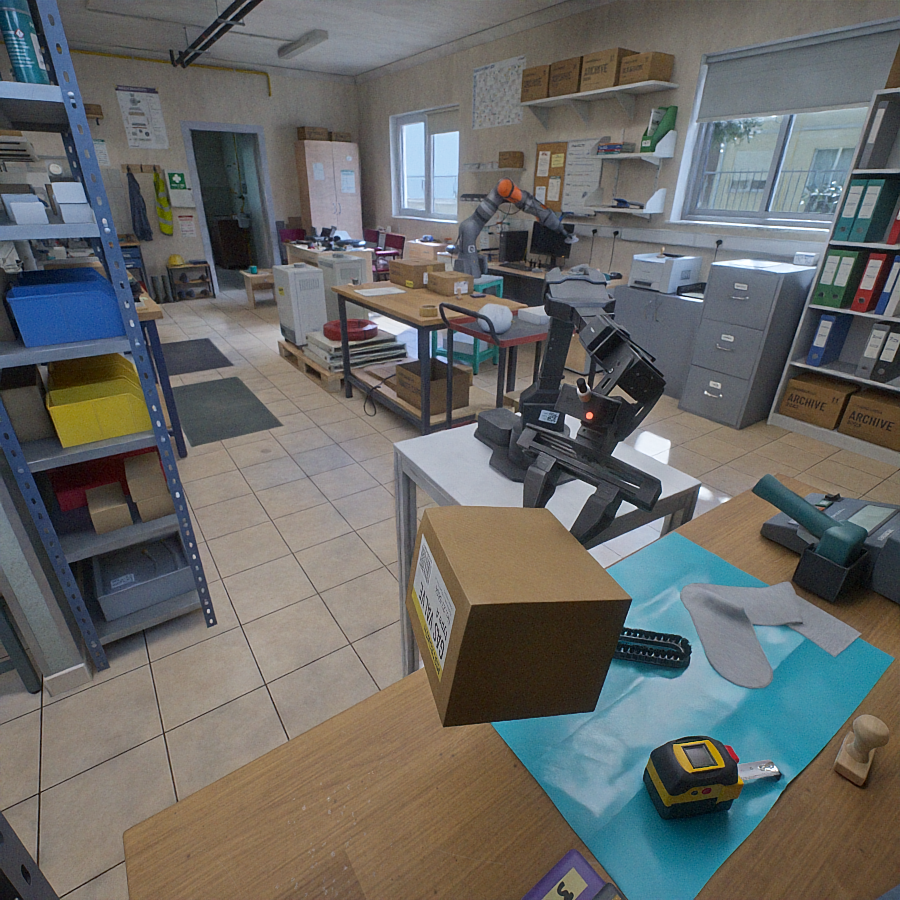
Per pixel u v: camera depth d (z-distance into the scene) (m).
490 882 0.470
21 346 1.323
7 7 1.137
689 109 3.776
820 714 0.622
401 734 0.596
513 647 0.379
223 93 6.649
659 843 0.498
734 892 0.465
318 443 3.214
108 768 1.419
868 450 3.112
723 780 0.491
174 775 1.404
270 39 5.535
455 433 1.259
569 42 4.455
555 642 0.388
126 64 6.027
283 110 7.099
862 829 0.512
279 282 4.449
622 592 0.399
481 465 1.115
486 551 0.423
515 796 0.536
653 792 0.522
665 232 4.118
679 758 0.503
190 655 1.761
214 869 0.477
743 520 0.987
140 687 1.648
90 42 5.728
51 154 5.960
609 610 0.391
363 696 1.626
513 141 5.263
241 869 0.477
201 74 6.450
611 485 0.500
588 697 0.421
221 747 1.475
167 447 1.548
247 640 1.823
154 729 1.521
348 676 1.692
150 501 1.639
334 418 3.561
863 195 2.845
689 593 0.797
